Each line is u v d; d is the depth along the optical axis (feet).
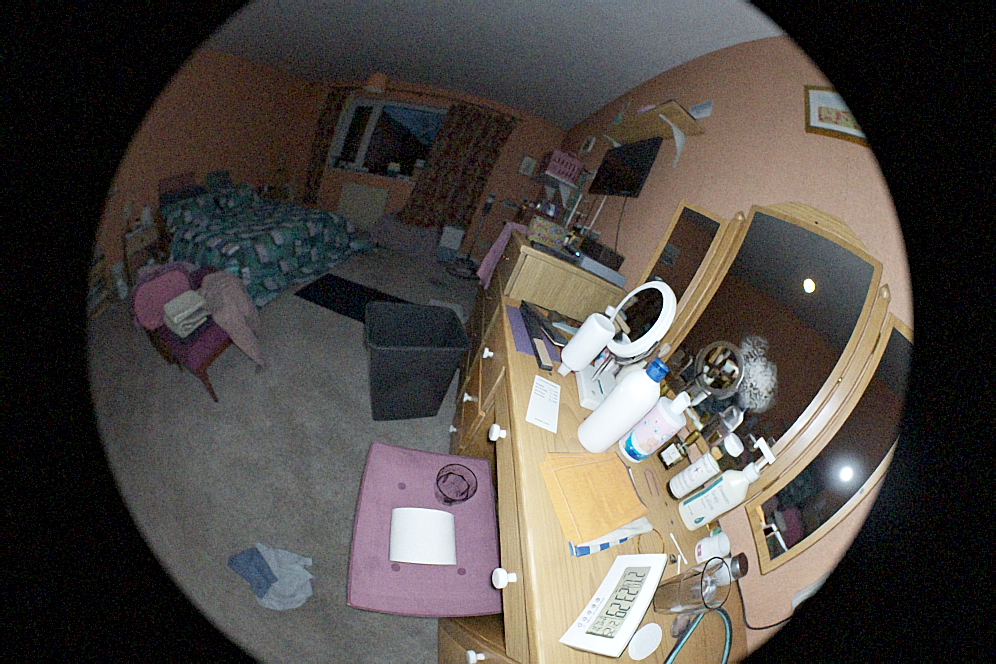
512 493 0.996
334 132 6.922
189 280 1.302
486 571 1.016
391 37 2.725
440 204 9.491
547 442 1.124
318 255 6.037
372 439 2.889
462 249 11.211
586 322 1.427
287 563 0.875
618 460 1.094
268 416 2.229
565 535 0.677
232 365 2.342
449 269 9.560
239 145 3.658
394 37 2.748
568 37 2.213
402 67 4.848
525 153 8.816
